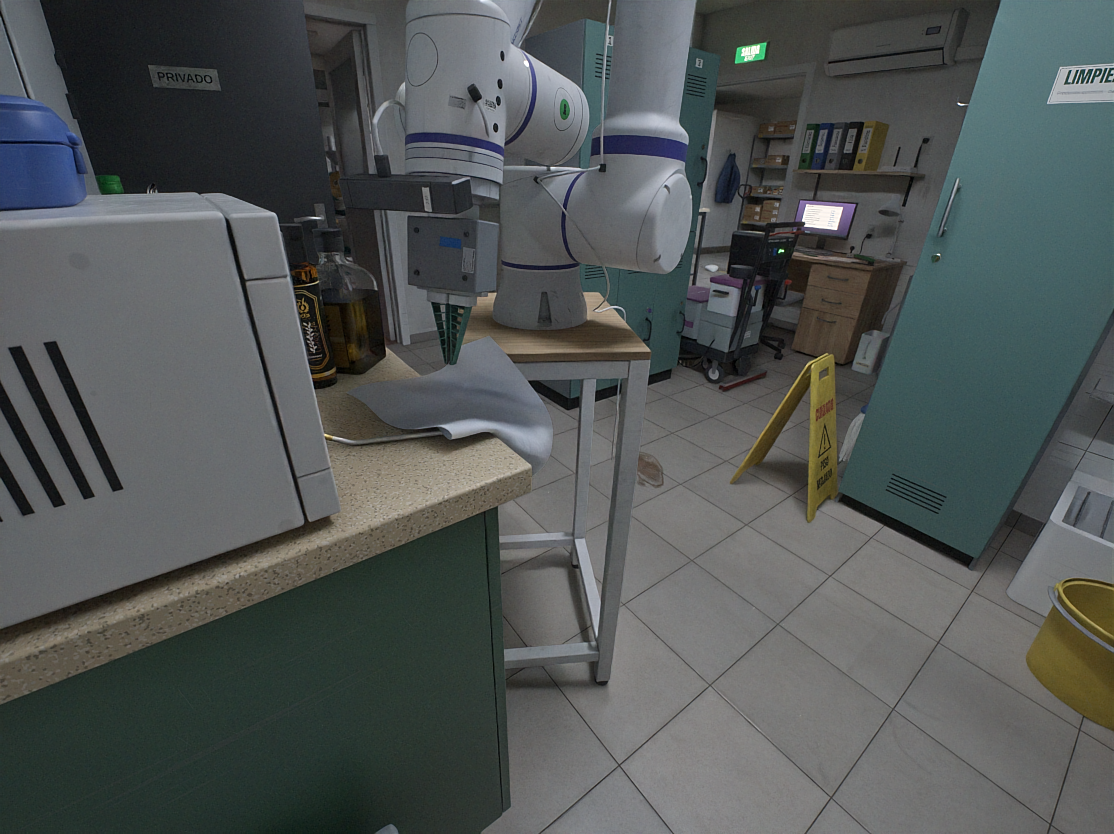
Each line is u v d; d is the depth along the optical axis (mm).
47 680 318
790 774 1046
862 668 1286
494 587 589
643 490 2025
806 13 3502
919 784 1023
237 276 314
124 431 306
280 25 1775
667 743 1107
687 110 2346
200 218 289
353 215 3793
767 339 3734
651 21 653
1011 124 1253
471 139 438
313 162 2016
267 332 336
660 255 754
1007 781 1023
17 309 254
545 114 508
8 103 297
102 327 280
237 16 1702
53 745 345
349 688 506
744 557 1673
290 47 1818
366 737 552
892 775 1041
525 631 1382
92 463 302
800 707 1187
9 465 276
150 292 288
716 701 1201
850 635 1383
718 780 1036
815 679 1257
